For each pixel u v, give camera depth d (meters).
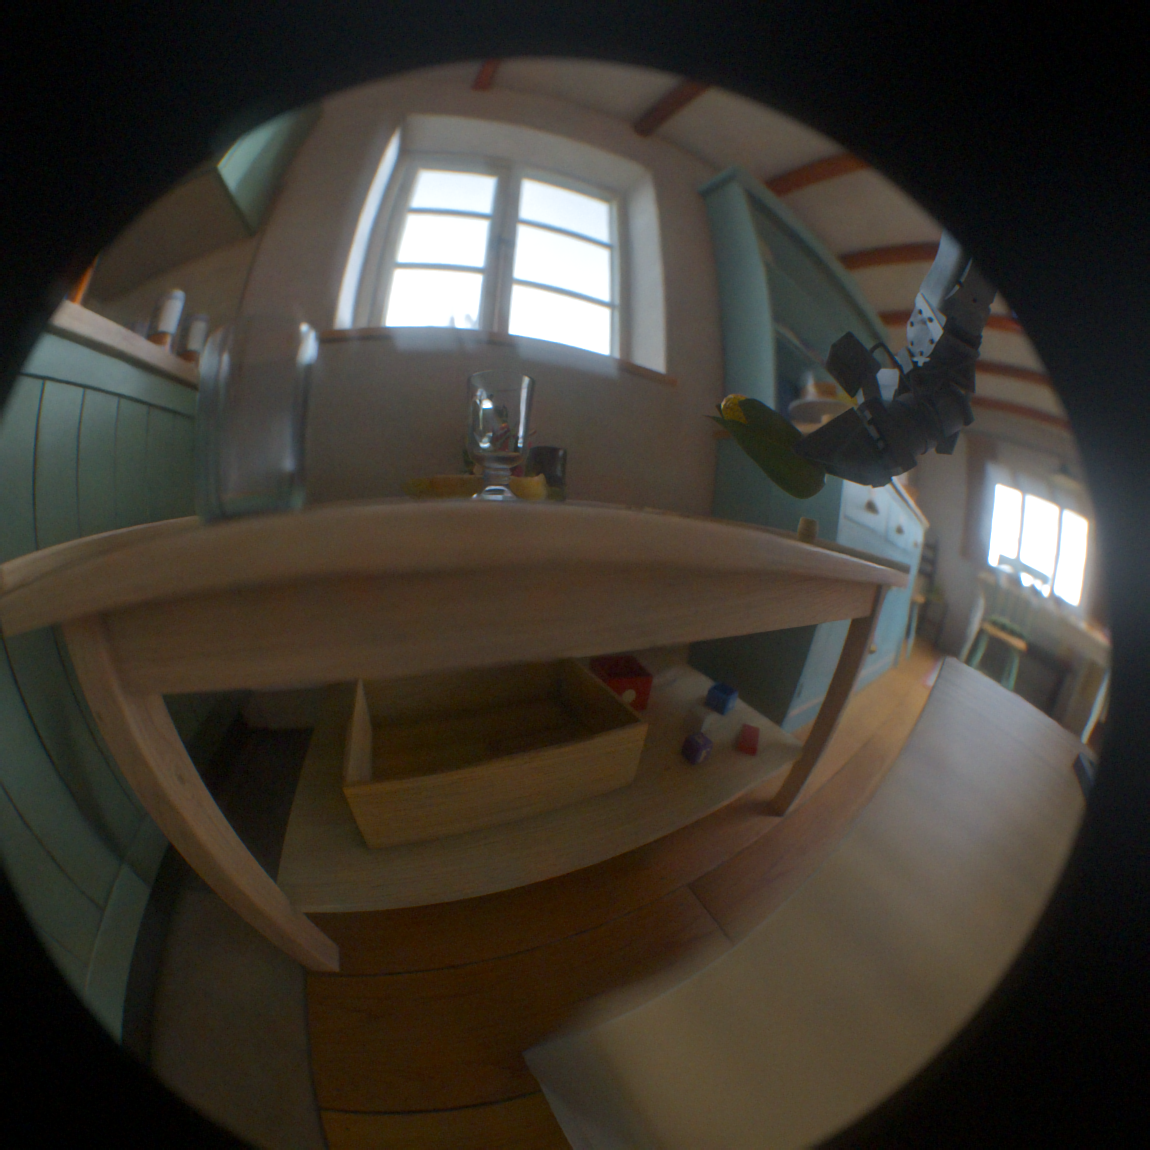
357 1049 0.177
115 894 0.115
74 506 0.134
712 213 0.481
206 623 0.125
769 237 0.461
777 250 0.512
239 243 0.225
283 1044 0.140
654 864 0.507
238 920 0.289
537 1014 0.269
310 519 0.097
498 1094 0.154
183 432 0.350
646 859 0.519
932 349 0.079
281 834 0.480
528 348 0.643
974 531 1.196
